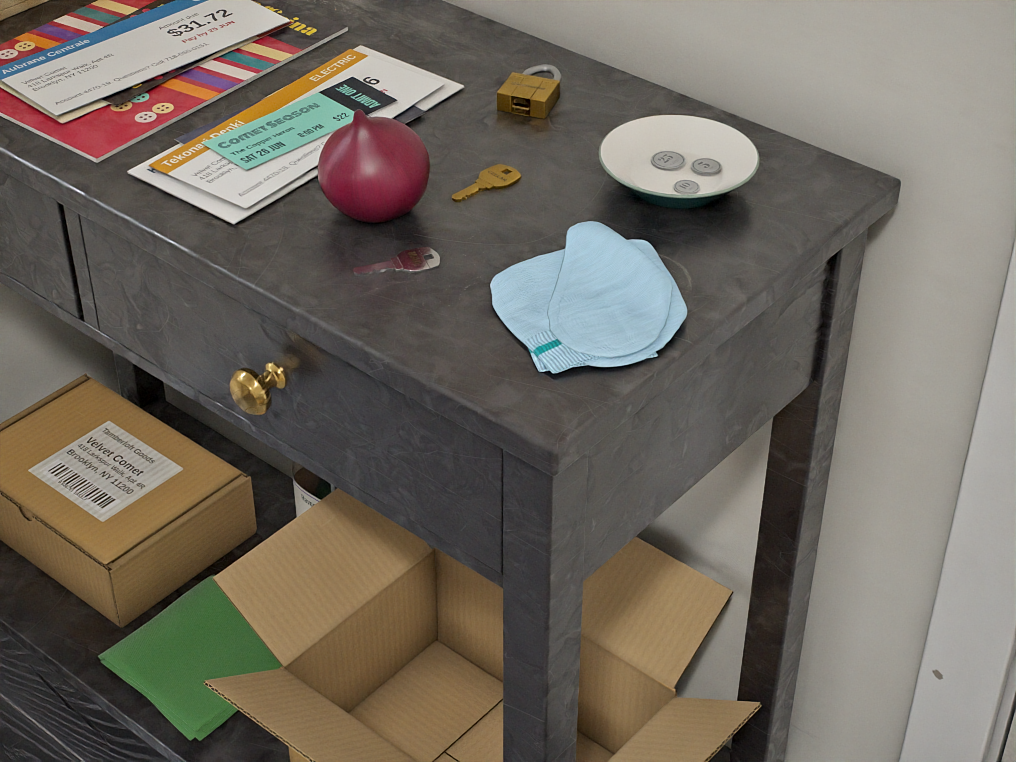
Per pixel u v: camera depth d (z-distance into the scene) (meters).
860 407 1.352
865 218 1.170
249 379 1.127
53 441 1.832
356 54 1.322
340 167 1.112
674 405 1.105
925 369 1.290
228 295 1.112
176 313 1.204
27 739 1.873
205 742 1.615
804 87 1.238
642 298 1.060
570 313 1.052
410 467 1.102
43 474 1.790
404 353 1.034
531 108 1.254
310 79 1.291
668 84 1.322
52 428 1.849
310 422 1.156
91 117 1.248
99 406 1.879
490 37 1.357
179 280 1.180
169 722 1.634
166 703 1.645
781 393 1.233
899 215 1.237
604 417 0.993
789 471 1.337
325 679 1.577
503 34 1.361
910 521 1.375
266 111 1.253
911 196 1.222
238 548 1.821
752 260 1.113
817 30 1.206
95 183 1.184
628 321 1.045
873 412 1.345
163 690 1.658
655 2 1.291
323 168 1.123
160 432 1.845
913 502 1.363
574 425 0.981
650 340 1.032
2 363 2.001
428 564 1.636
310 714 1.438
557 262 1.090
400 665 1.674
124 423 1.856
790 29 1.221
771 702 1.490
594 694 1.575
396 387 1.036
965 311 1.239
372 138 1.109
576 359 1.020
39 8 1.394
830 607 1.487
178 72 1.297
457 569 1.626
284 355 1.137
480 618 1.641
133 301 1.236
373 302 1.075
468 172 1.197
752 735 1.531
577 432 0.978
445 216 1.153
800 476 1.331
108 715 1.900
